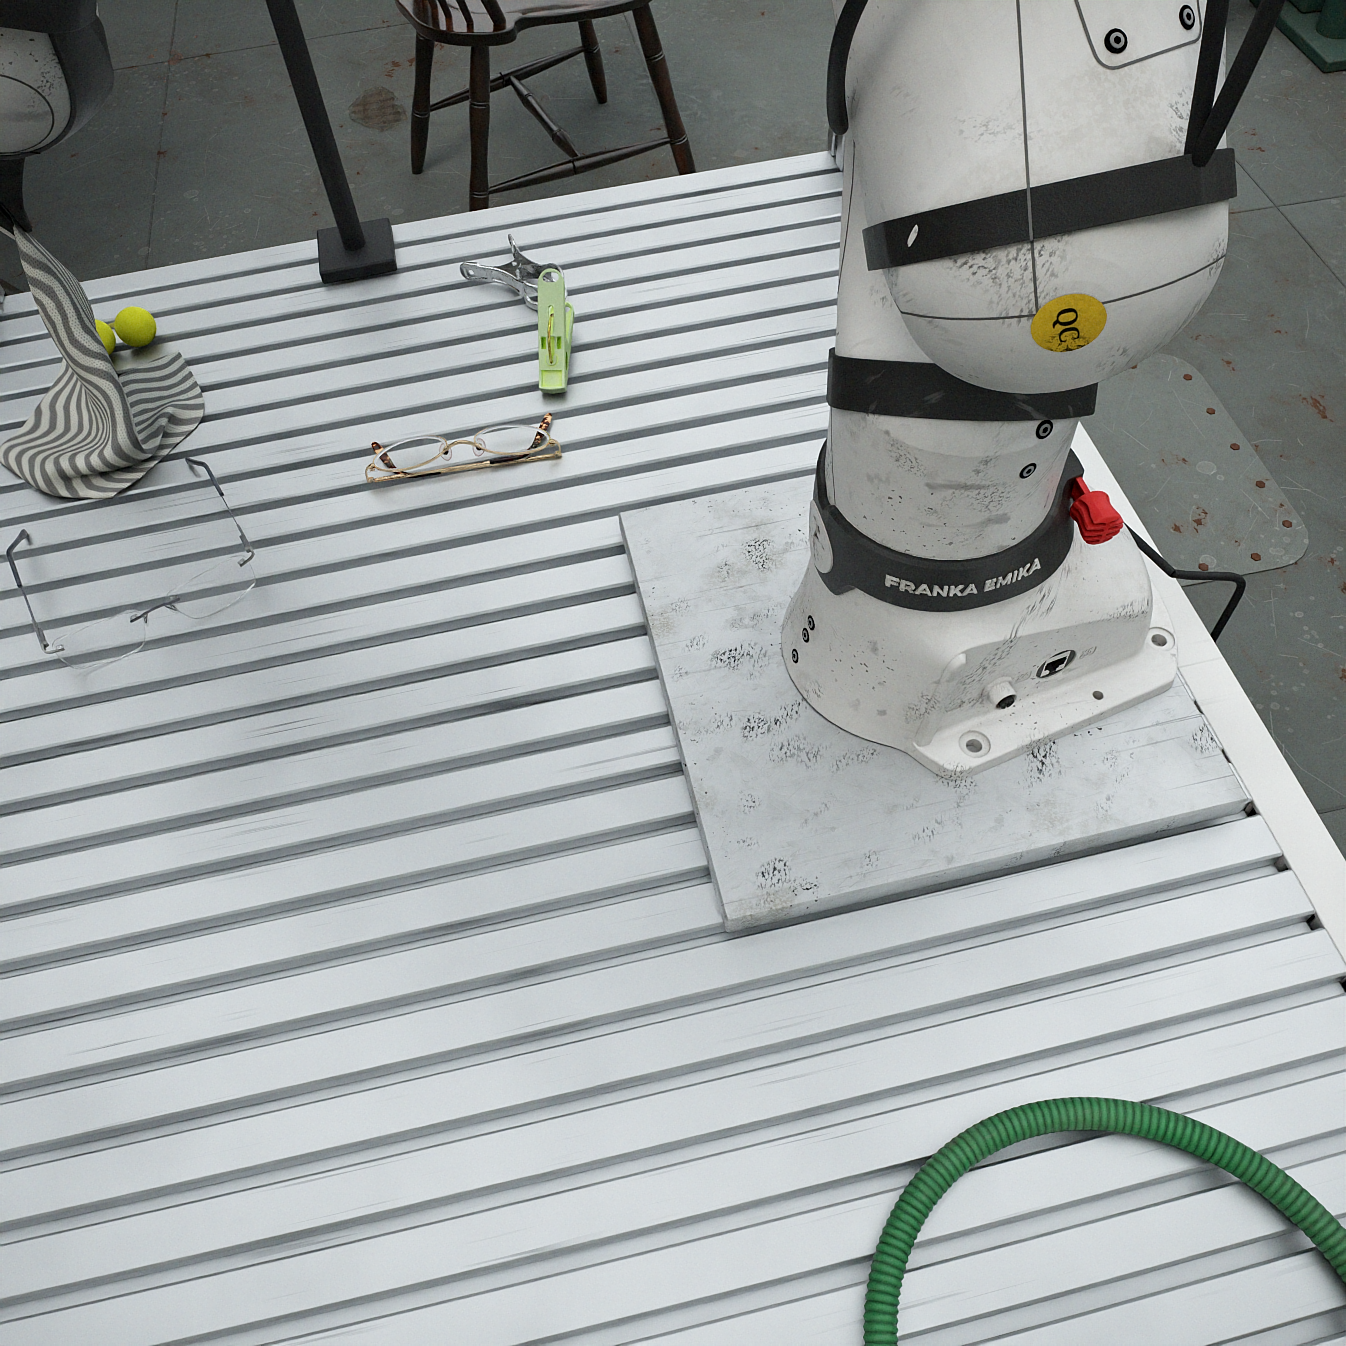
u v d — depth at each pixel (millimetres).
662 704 674
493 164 2539
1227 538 1839
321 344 872
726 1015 569
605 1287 503
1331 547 1823
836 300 878
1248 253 2248
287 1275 511
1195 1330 482
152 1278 523
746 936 592
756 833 606
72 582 757
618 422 809
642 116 2621
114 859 633
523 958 590
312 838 635
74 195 2555
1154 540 1844
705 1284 501
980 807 608
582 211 956
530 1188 538
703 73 2716
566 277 904
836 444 521
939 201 317
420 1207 529
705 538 723
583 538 749
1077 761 621
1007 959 578
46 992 591
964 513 499
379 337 873
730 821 610
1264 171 2401
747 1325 492
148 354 876
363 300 902
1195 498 1890
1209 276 327
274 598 733
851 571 554
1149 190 298
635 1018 582
